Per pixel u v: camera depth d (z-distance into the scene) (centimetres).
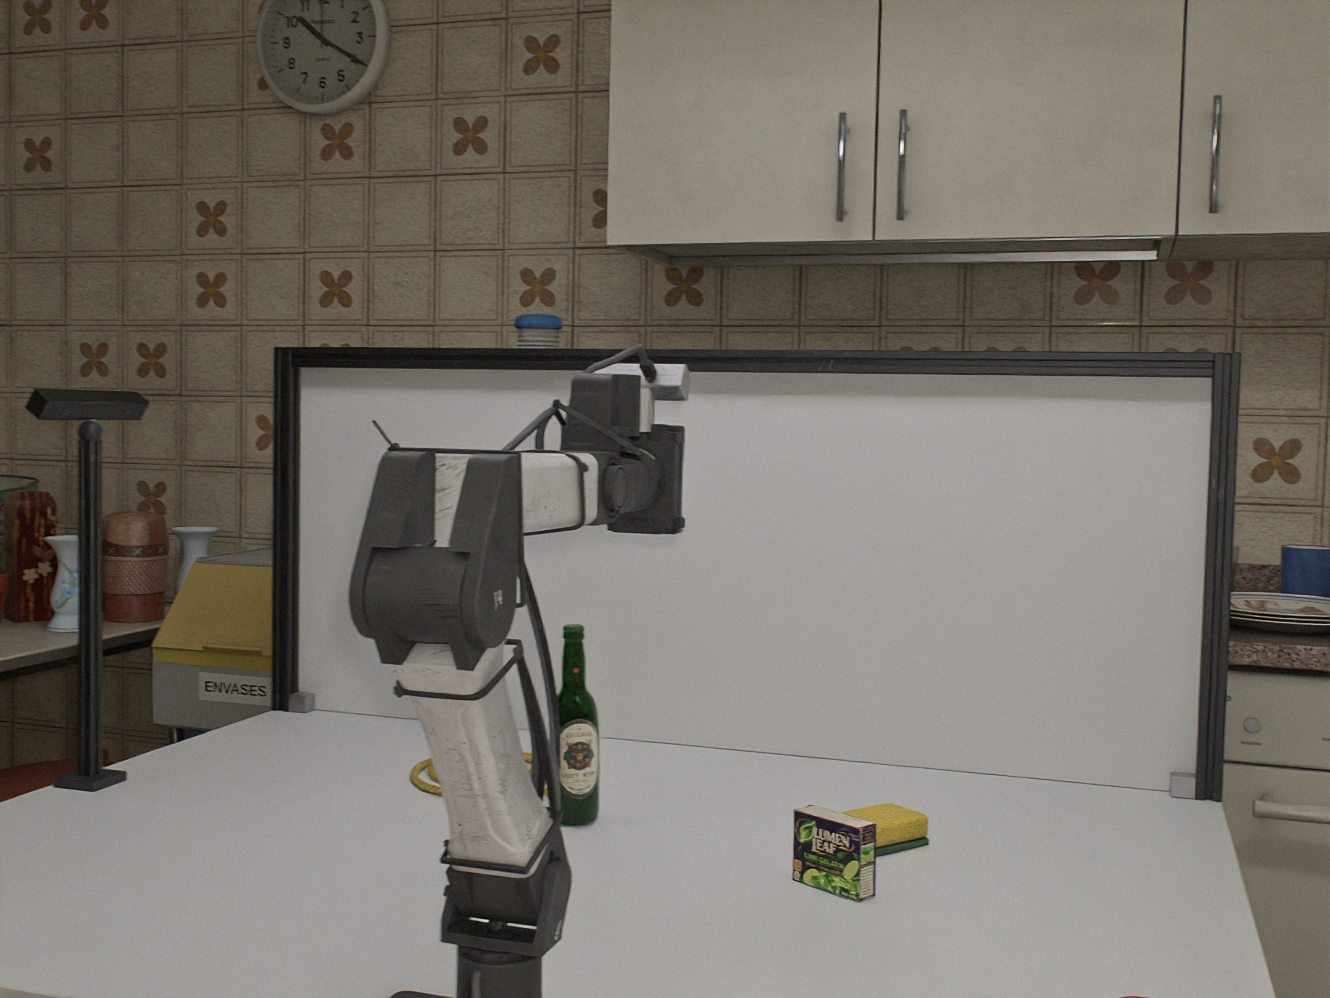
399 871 141.0
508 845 98.7
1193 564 175.9
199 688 253.0
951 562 185.1
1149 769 178.7
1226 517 171.7
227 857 144.2
